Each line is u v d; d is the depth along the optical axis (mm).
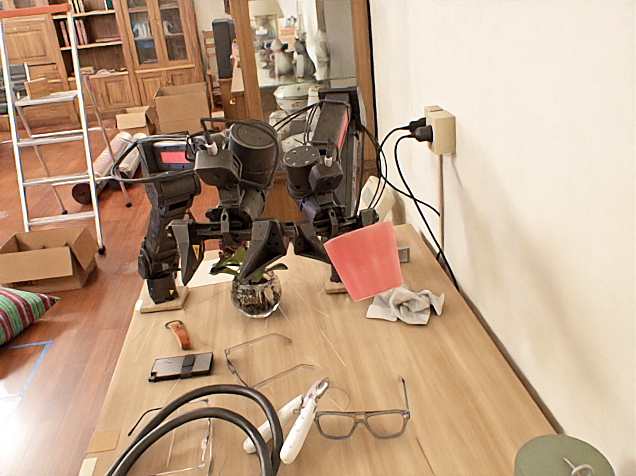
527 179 905
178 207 1101
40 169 5566
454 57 1161
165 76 7407
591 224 738
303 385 1030
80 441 2085
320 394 918
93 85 7359
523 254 958
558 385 893
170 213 1100
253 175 784
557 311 864
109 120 7449
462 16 1088
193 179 1085
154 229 1170
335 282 1333
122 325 2791
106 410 1019
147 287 1429
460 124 1179
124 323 2806
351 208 1276
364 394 993
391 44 1674
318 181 951
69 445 2072
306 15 4028
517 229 968
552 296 873
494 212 1060
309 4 3738
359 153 2164
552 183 826
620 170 662
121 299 3031
